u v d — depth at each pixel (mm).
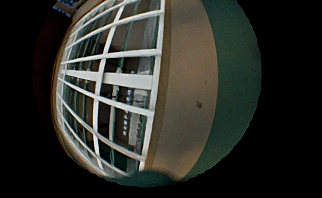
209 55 142
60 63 567
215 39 141
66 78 618
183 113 141
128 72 3010
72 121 1427
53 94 574
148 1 872
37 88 493
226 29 131
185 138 126
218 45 137
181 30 175
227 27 130
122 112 2772
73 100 1553
